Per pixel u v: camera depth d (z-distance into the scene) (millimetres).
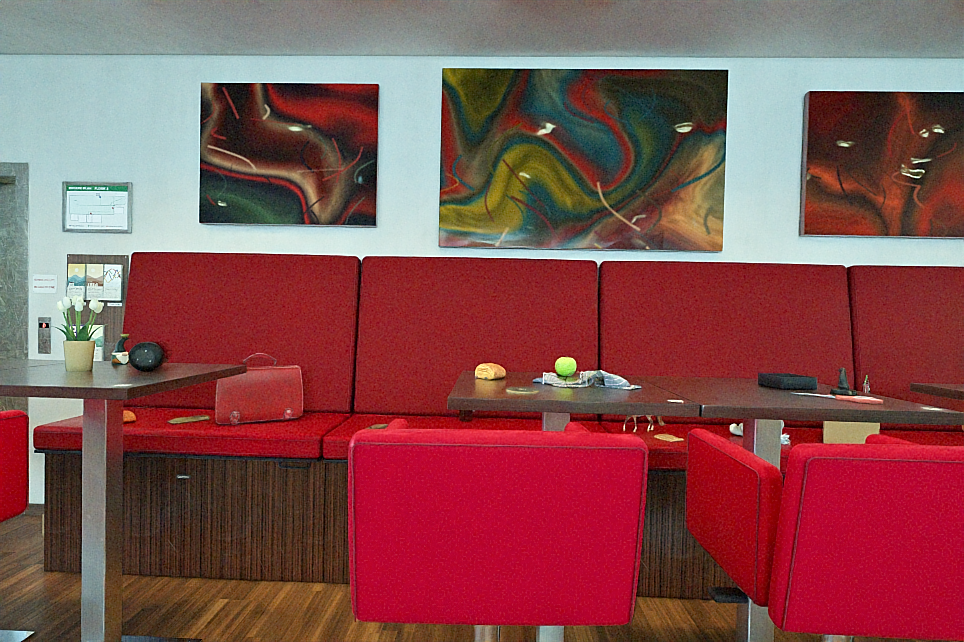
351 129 2845
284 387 2487
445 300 2767
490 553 777
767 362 2668
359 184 2849
